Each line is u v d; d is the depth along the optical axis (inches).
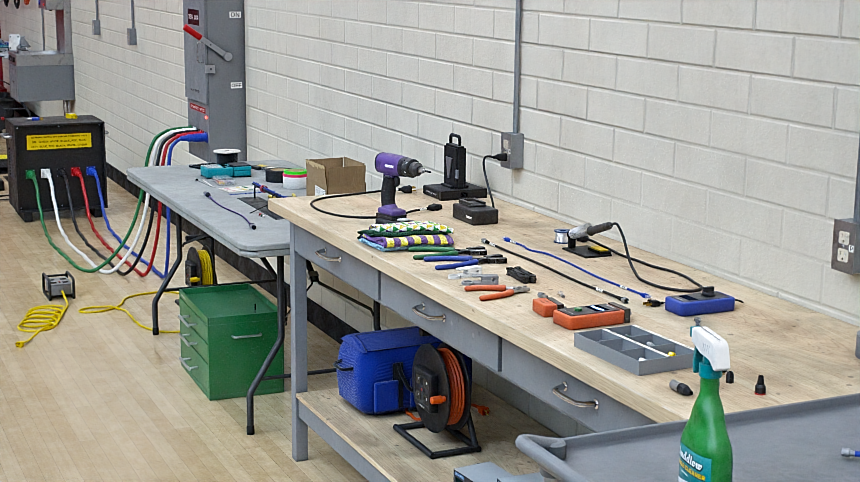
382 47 215.69
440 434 168.85
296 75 253.69
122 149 395.85
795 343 116.04
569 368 111.70
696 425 79.05
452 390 161.23
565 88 165.32
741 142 135.20
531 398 179.23
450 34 193.07
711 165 139.94
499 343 128.14
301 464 185.27
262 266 281.71
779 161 130.17
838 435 93.41
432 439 167.10
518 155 175.87
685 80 142.92
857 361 111.09
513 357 125.39
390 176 158.52
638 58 150.56
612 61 155.39
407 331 178.21
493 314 124.39
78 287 280.55
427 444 165.39
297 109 254.62
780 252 131.05
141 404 209.04
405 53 207.76
